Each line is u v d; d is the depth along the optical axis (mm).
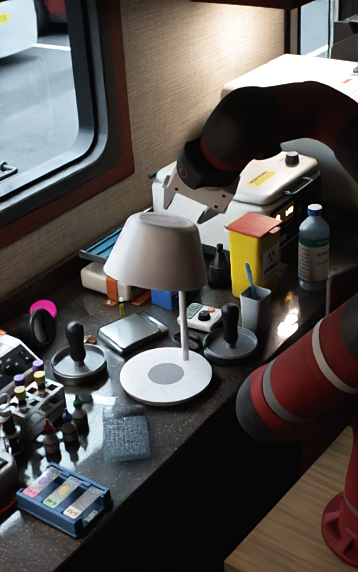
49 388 1600
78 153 2050
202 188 1308
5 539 1319
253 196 1948
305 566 1392
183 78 2263
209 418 1561
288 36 2677
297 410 1112
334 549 1409
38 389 1536
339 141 1151
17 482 1434
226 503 2382
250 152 1161
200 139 1231
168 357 1712
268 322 1805
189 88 2299
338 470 1592
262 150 1184
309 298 1915
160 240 1445
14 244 1882
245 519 2364
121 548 2441
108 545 2436
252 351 1704
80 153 2049
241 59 2488
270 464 2189
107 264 1507
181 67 2241
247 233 1816
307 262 1905
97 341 1808
